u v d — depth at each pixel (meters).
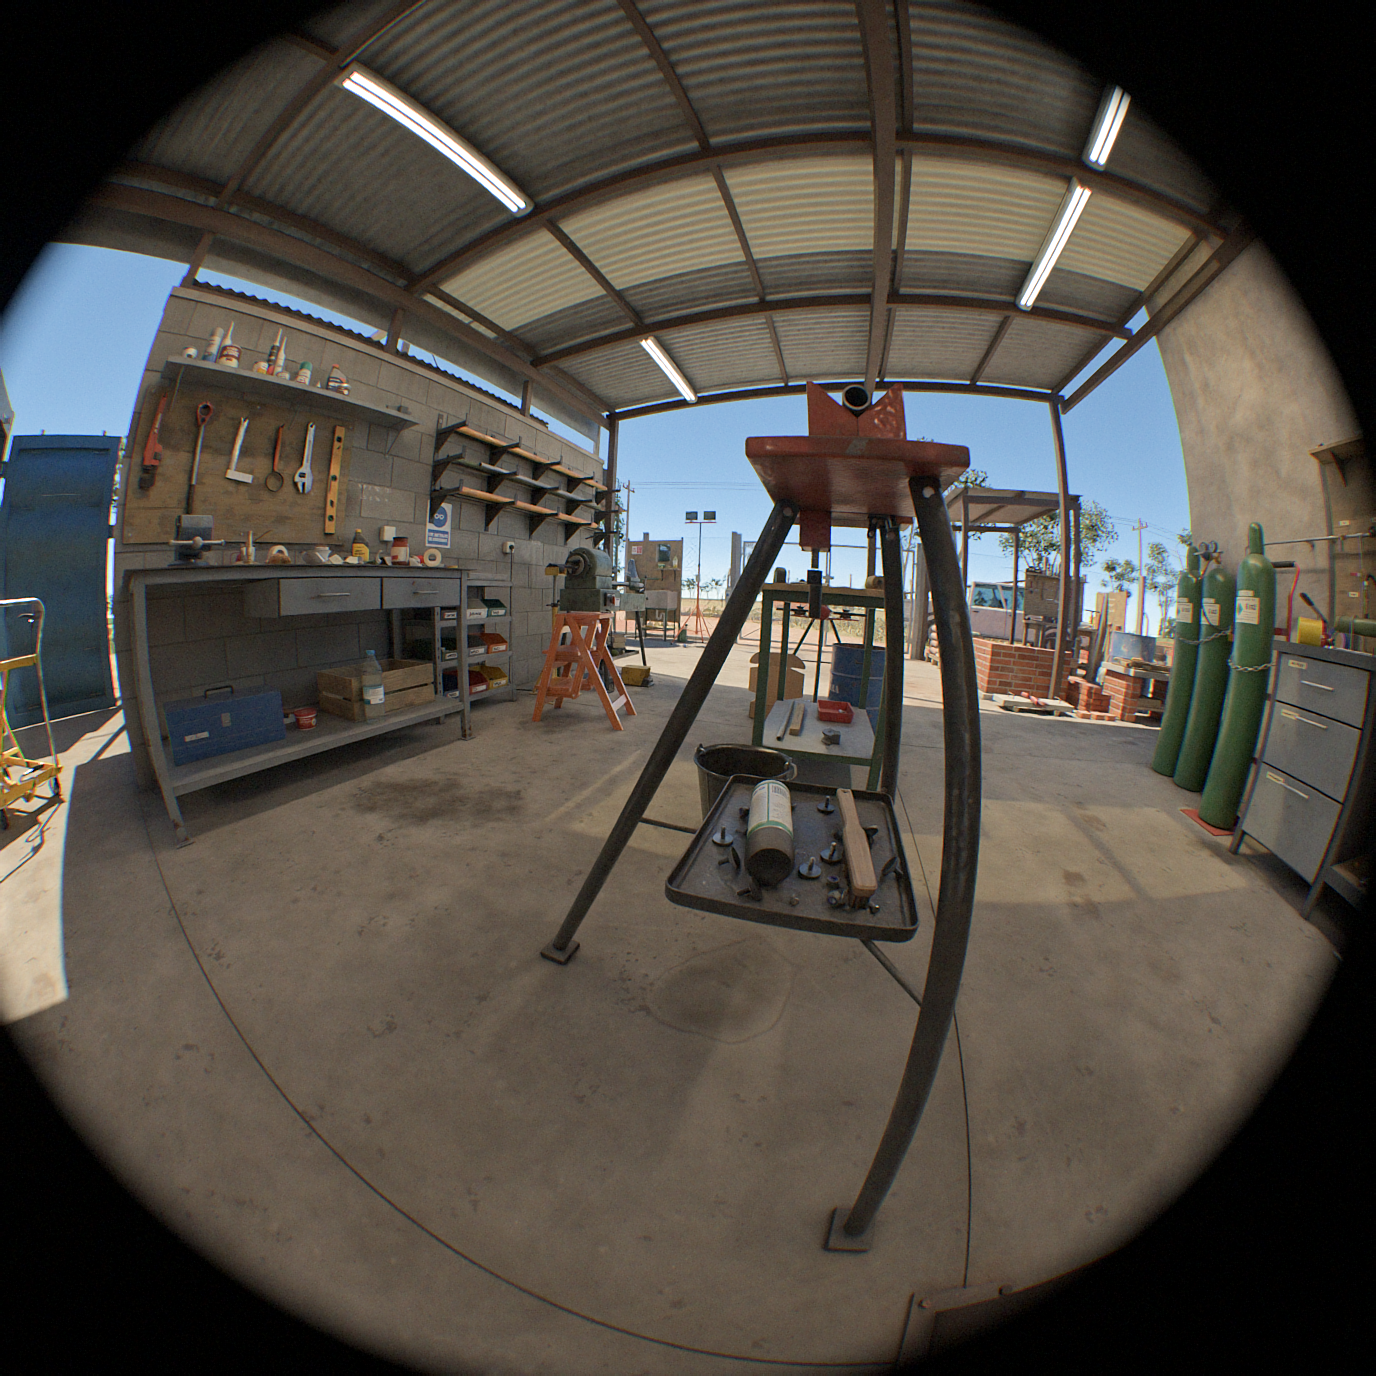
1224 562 0.982
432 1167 0.286
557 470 3.530
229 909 0.651
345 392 1.537
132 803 0.854
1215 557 0.983
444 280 1.883
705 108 0.806
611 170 1.211
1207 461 0.958
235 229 0.654
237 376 1.026
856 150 0.919
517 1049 0.548
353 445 1.844
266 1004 0.458
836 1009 0.641
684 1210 0.274
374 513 2.080
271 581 1.173
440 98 0.555
